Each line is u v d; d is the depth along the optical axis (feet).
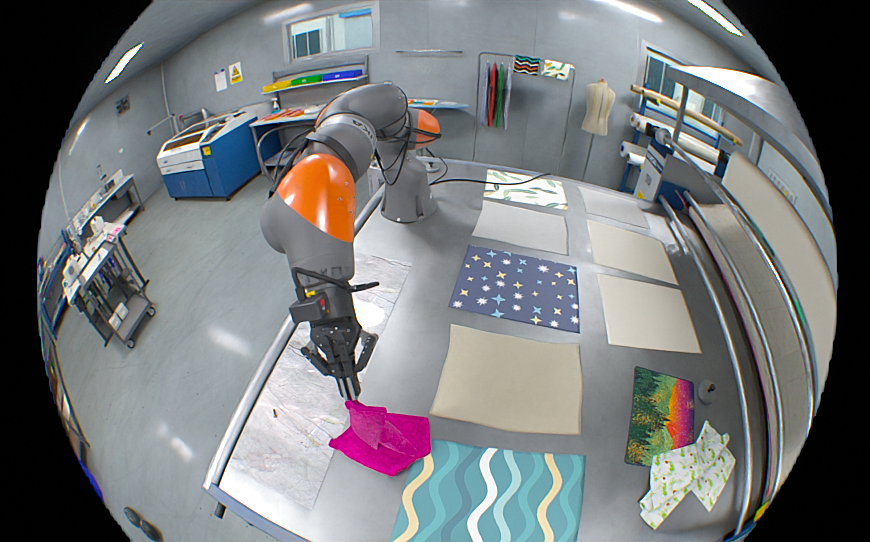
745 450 1.450
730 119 6.752
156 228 10.179
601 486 1.782
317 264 1.345
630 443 2.001
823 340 0.805
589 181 11.547
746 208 2.974
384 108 2.111
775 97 0.972
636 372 2.494
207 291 7.391
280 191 1.332
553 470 1.940
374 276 3.397
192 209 11.017
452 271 3.468
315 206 1.318
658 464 1.794
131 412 4.270
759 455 1.384
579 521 1.597
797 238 1.641
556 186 5.019
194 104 12.025
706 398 2.097
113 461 2.944
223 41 9.084
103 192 8.929
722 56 4.853
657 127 3.976
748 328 2.564
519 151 11.558
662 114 8.169
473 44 8.815
